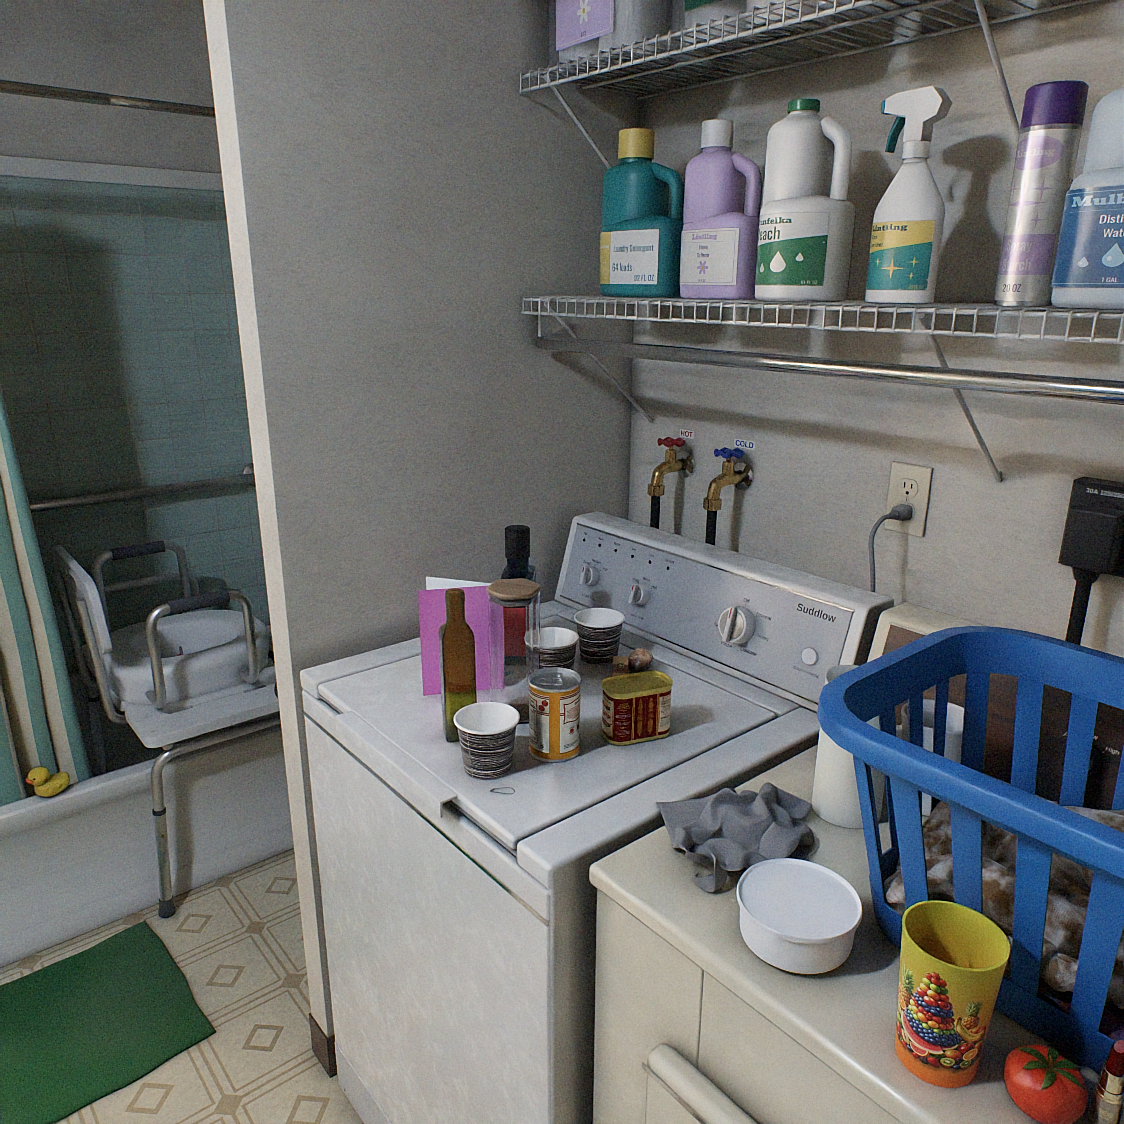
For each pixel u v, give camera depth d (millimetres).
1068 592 1275
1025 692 994
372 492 1546
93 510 2673
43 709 2154
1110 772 1056
